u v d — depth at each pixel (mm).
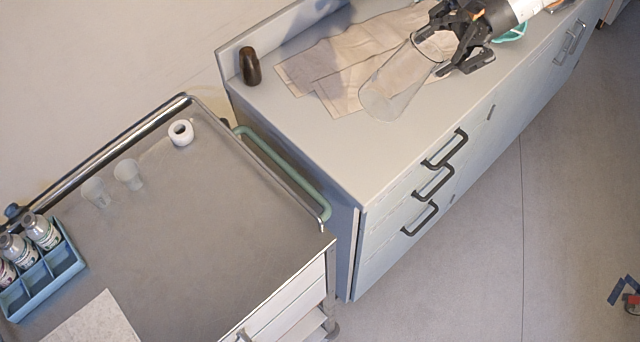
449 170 1294
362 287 1488
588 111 2133
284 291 817
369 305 1676
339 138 963
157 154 929
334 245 844
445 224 1838
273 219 848
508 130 1635
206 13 900
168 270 799
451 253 1772
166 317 754
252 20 1010
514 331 1599
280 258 808
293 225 841
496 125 1398
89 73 784
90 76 790
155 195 879
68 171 889
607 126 2084
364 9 1178
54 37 682
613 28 2483
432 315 1647
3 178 767
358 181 909
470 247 1782
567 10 1190
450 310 1654
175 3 827
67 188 915
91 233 838
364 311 1665
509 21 662
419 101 1011
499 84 1047
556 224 1819
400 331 1621
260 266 801
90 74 787
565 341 1563
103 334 734
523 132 2068
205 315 756
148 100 939
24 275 772
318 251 814
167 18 837
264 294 775
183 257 812
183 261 808
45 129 782
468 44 702
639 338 1536
